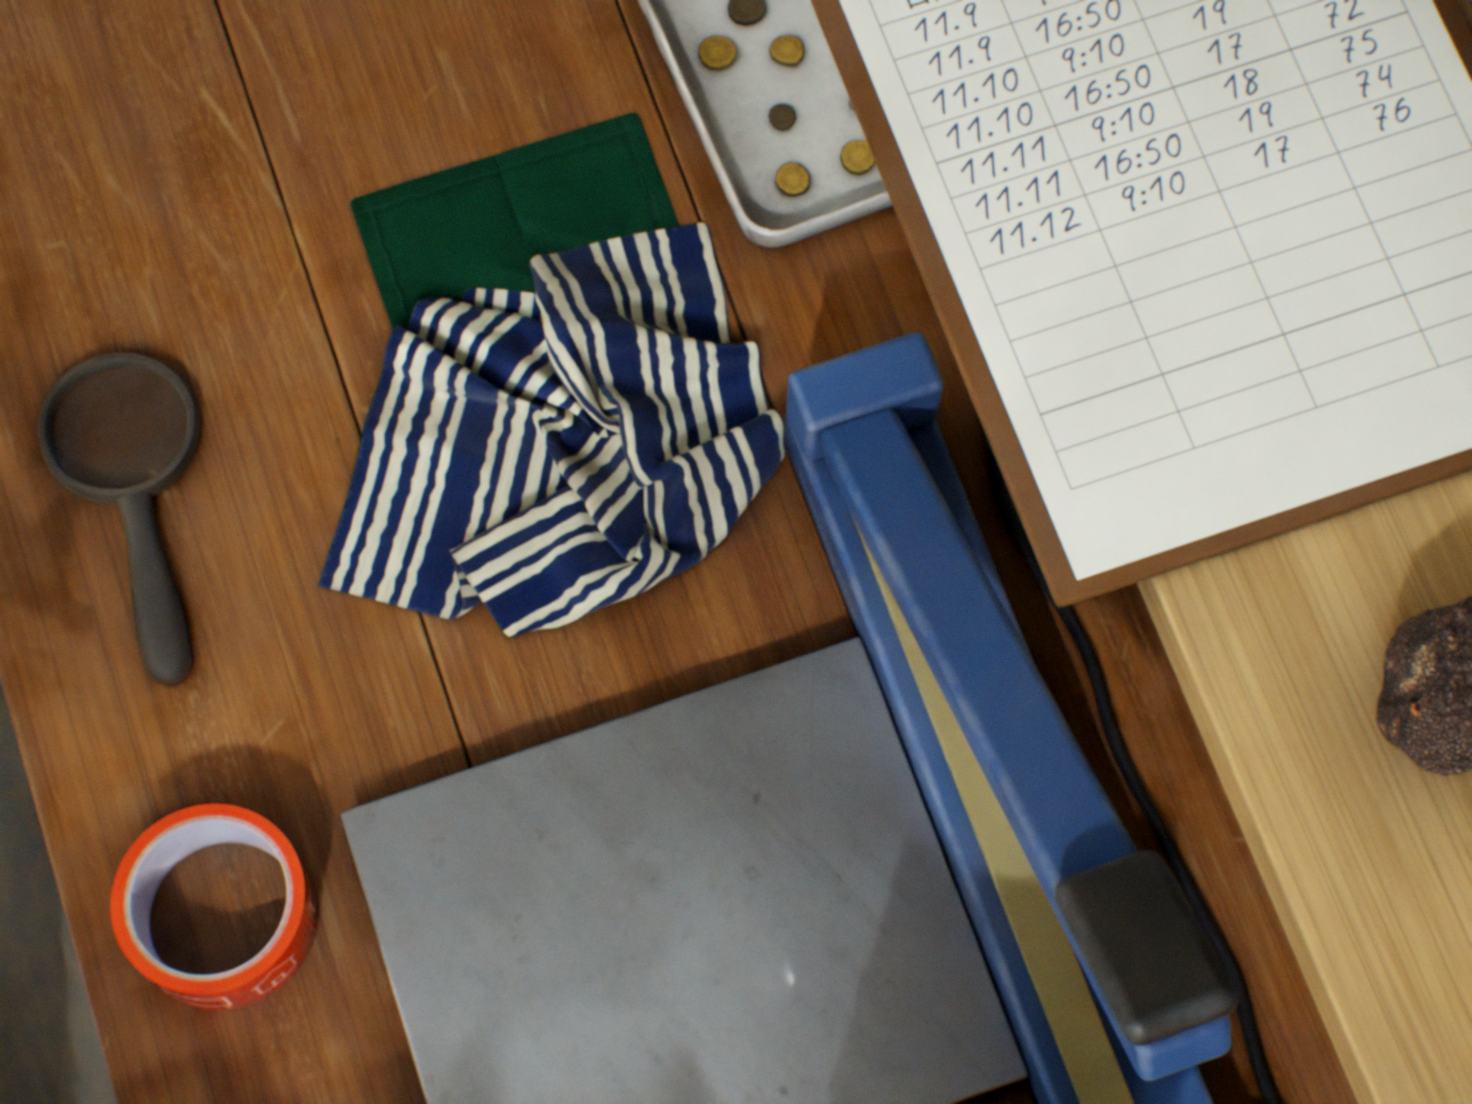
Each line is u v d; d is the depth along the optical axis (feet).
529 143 4.920
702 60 4.952
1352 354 3.157
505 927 4.370
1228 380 3.144
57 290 4.808
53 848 4.487
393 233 4.852
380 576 4.642
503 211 4.869
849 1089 4.297
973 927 4.399
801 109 4.941
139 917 4.364
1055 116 3.250
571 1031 4.318
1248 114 3.255
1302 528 3.103
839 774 4.461
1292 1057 4.415
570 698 4.585
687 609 4.640
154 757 4.539
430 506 4.685
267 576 4.645
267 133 4.916
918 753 4.401
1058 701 4.600
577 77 4.965
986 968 4.365
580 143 4.918
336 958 4.436
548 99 4.949
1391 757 3.018
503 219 4.864
